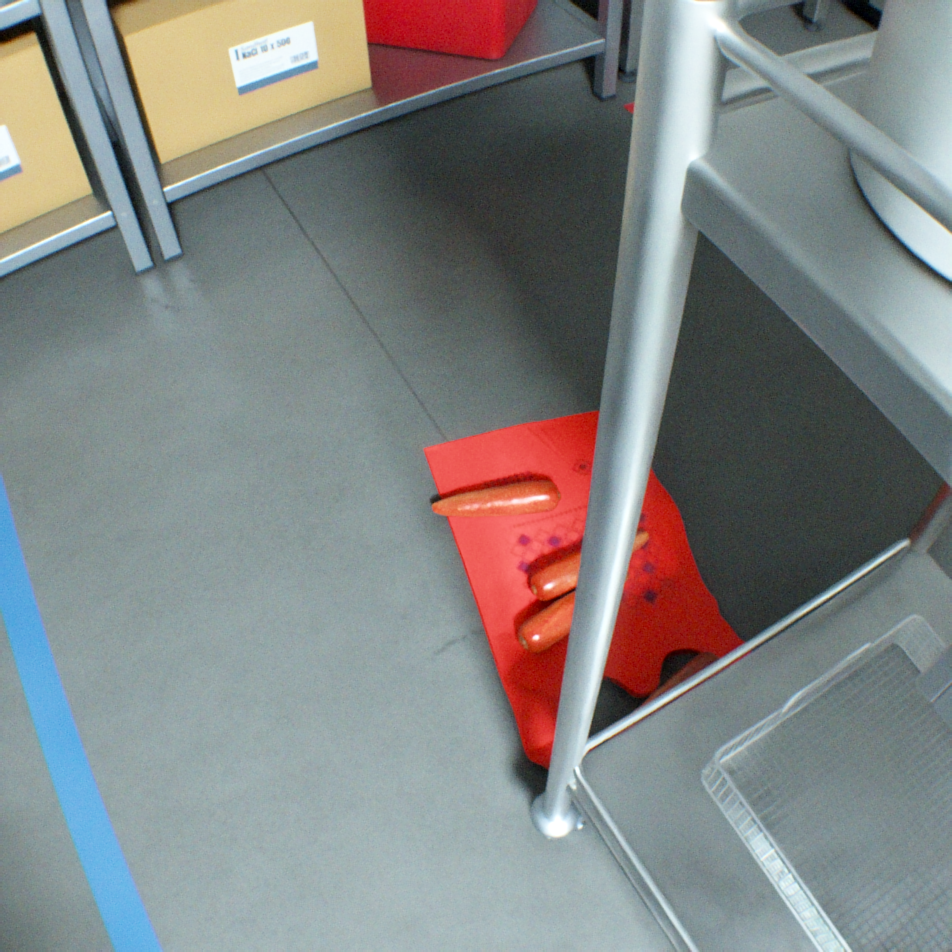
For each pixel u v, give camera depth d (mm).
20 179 1283
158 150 1385
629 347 320
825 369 1317
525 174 1579
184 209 1553
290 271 1451
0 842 938
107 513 1196
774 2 232
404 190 1560
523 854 942
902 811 719
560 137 1642
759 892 691
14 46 1149
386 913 907
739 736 710
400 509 1194
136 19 1242
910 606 835
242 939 888
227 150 1421
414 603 1117
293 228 1511
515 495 1151
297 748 1014
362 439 1258
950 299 220
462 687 1055
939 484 1198
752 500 1191
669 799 741
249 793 983
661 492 1185
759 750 762
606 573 448
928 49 193
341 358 1342
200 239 1505
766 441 1245
